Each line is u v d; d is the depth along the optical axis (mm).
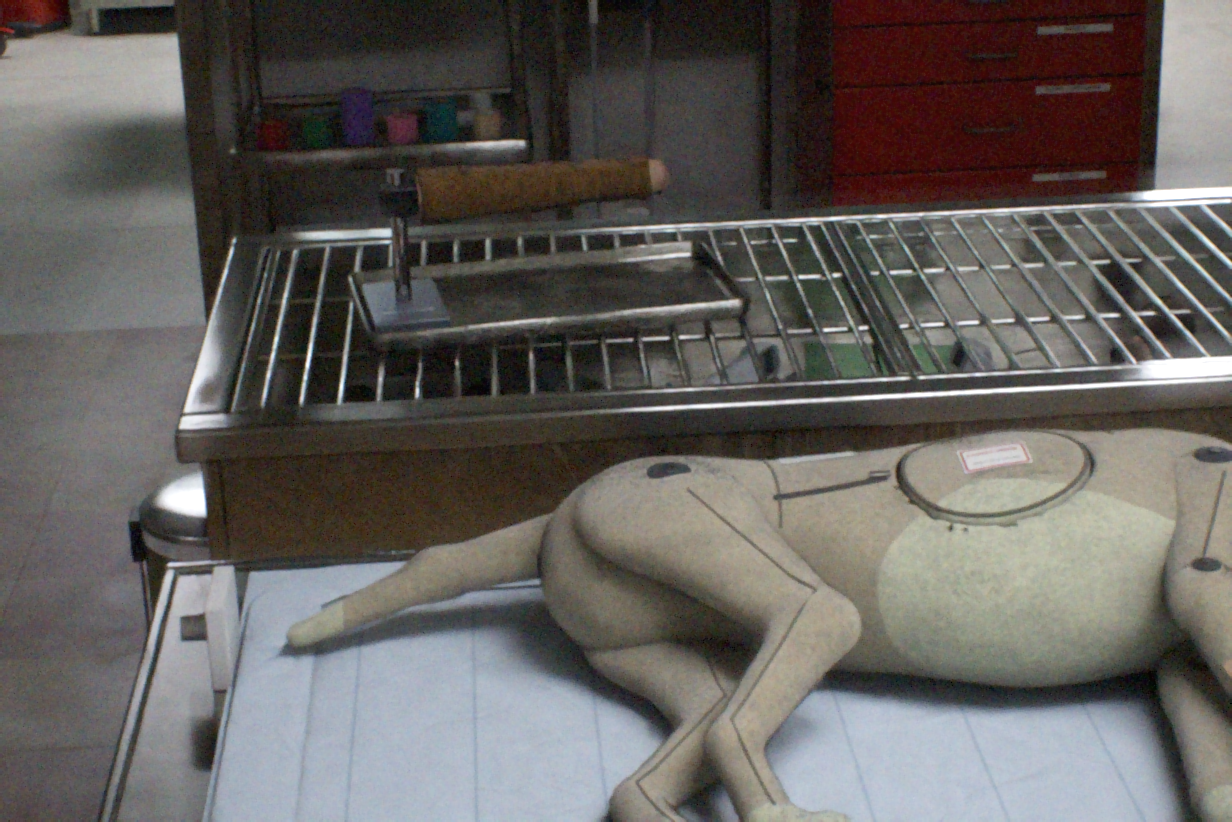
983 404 2230
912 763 1666
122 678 3708
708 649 1718
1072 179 4753
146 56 8003
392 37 5053
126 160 6710
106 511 4335
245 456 2202
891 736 1703
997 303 2829
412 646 1863
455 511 2258
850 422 2228
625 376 2723
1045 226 2782
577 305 2490
